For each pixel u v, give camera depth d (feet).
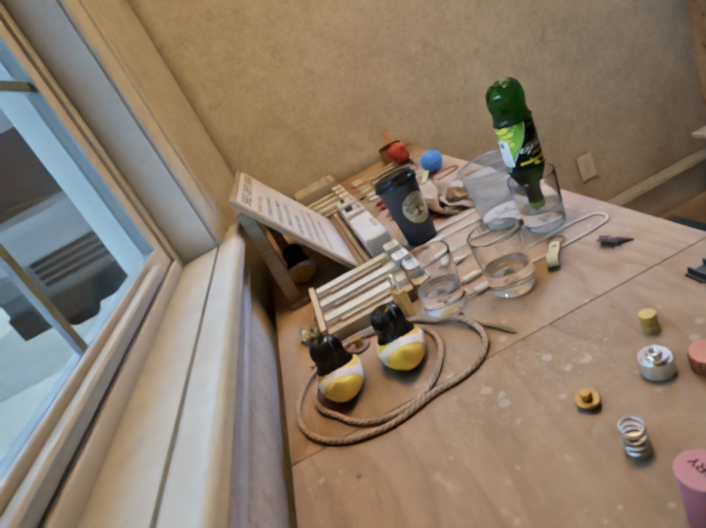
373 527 1.651
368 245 3.454
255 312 3.234
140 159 2.916
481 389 1.966
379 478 1.820
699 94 6.792
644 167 7.006
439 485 1.672
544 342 2.028
